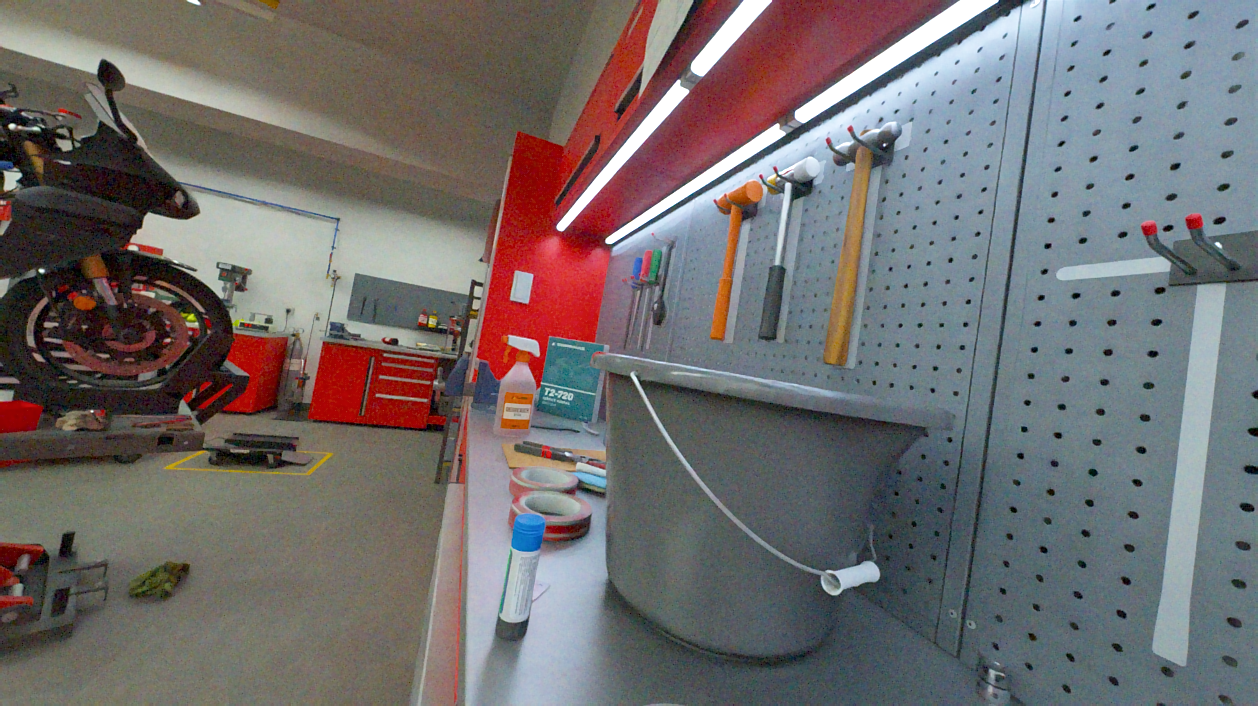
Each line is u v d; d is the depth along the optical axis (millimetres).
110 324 1561
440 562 599
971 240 478
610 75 1136
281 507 2532
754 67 681
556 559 492
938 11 527
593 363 428
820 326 663
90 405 1543
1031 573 383
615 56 1117
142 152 1573
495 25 2646
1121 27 388
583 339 1822
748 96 753
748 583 344
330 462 3401
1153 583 318
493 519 571
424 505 2890
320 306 4985
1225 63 328
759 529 338
